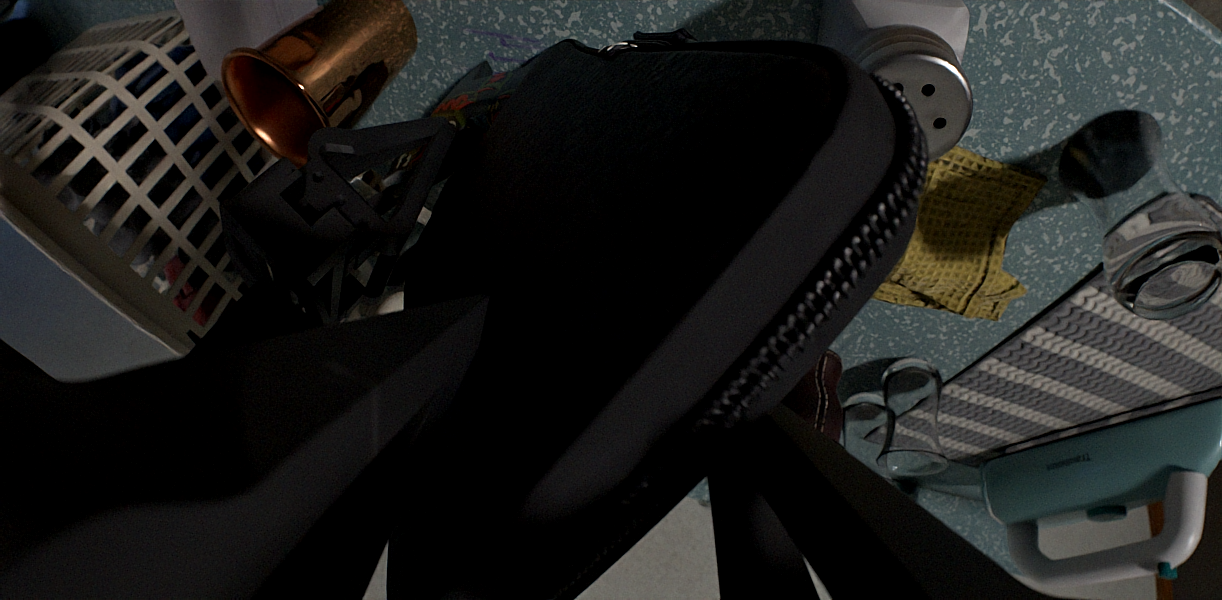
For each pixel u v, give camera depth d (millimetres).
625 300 54
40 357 621
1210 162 125
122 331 672
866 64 107
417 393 53
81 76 203
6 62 296
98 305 699
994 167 189
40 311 679
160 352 657
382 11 218
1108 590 482
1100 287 209
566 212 77
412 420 58
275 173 114
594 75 105
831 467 52
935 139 113
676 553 555
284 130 228
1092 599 479
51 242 175
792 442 57
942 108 105
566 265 68
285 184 116
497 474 60
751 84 54
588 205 72
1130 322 216
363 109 227
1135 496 257
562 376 57
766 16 184
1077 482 309
